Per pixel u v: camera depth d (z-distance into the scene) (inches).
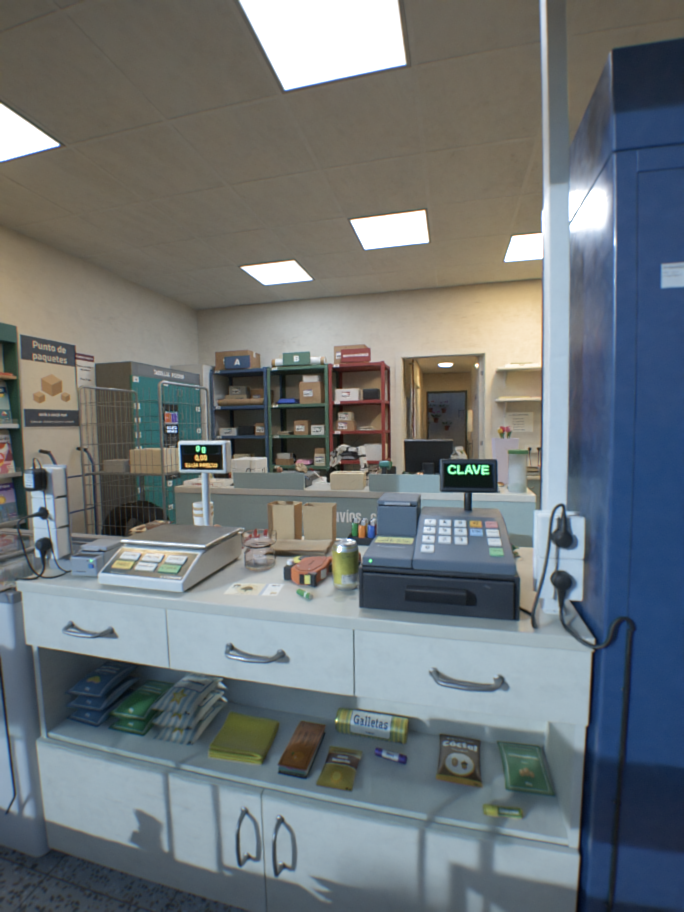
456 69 67.81
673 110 26.53
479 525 39.35
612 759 30.16
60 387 135.32
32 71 65.48
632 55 26.84
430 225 123.92
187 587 40.19
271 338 201.64
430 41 62.51
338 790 38.59
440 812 36.05
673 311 27.46
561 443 33.83
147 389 153.33
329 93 72.86
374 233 128.46
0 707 45.76
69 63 64.42
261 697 50.45
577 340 36.39
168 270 156.15
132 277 162.32
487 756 42.27
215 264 151.57
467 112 77.78
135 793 42.37
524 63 66.46
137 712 45.61
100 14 56.53
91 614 42.02
